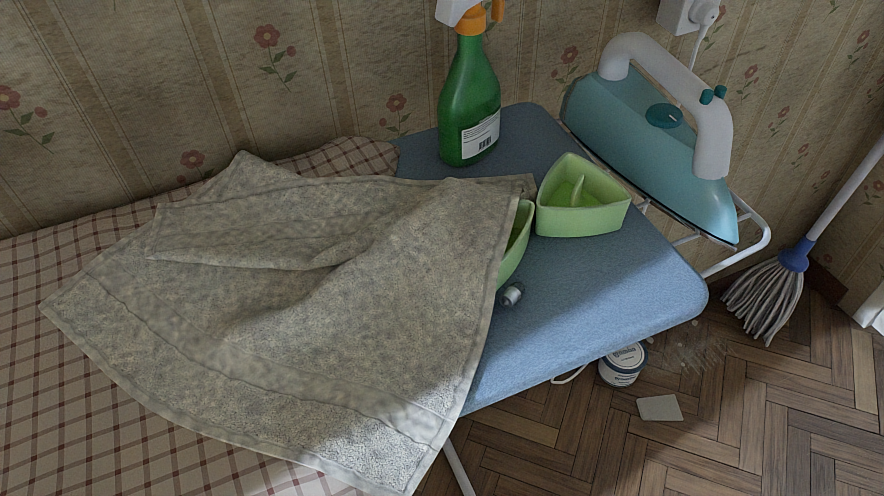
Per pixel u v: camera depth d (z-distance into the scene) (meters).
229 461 0.488
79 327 0.582
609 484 1.347
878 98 1.306
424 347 0.562
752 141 1.219
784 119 1.211
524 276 0.619
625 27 0.869
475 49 0.636
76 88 0.621
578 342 0.566
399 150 0.752
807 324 1.609
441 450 1.409
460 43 0.634
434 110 0.832
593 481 1.352
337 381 0.535
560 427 1.441
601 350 0.569
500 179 0.710
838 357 1.542
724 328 1.608
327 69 0.722
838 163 1.444
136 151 0.695
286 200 0.670
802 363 1.533
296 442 0.492
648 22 0.880
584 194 0.684
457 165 0.726
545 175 0.719
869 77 1.232
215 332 0.563
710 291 1.637
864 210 1.481
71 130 0.648
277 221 0.656
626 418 1.449
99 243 0.647
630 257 0.632
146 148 0.698
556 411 1.465
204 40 0.640
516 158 0.741
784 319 1.508
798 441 1.400
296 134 0.768
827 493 1.322
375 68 0.748
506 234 0.589
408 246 0.612
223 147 0.738
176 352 0.560
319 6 0.665
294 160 0.718
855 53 1.152
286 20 0.661
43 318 0.595
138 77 0.639
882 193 1.424
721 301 1.666
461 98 0.661
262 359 0.548
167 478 0.480
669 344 1.580
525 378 0.547
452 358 0.553
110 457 0.497
